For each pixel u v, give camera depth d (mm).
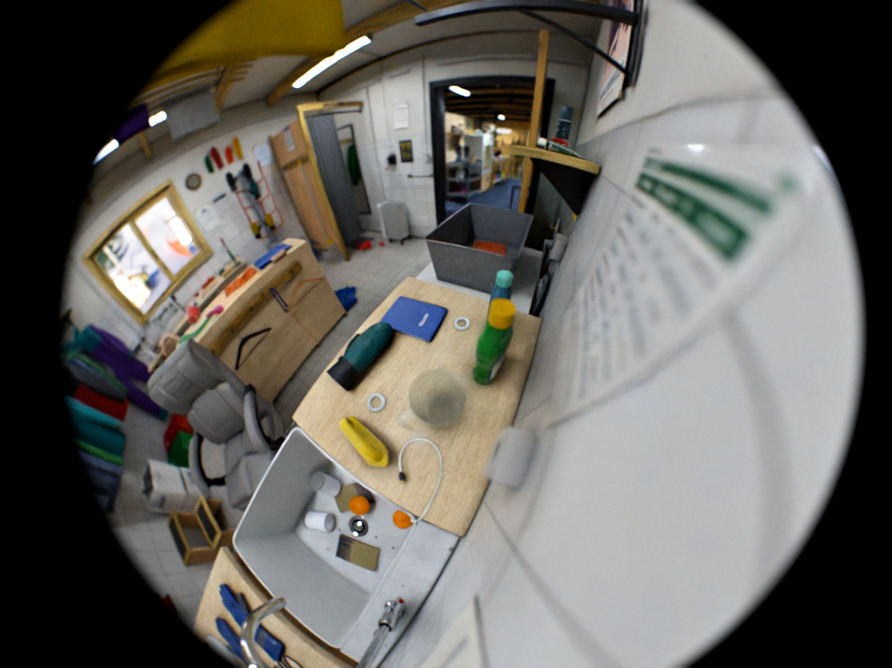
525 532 126
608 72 183
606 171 249
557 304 478
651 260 104
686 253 66
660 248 93
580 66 609
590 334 196
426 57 869
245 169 1033
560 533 86
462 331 655
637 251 127
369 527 508
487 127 4086
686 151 52
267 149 1234
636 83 94
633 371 99
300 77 629
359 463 400
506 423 476
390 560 432
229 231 1326
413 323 659
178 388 360
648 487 51
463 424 476
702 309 53
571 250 481
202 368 456
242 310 848
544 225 1982
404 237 2906
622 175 174
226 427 588
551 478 146
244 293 846
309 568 298
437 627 96
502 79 939
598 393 135
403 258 2513
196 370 430
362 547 444
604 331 163
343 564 387
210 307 769
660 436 59
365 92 1257
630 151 145
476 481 389
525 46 616
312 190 1712
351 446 424
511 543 133
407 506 347
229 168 947
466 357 596
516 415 474
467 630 61
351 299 1915
